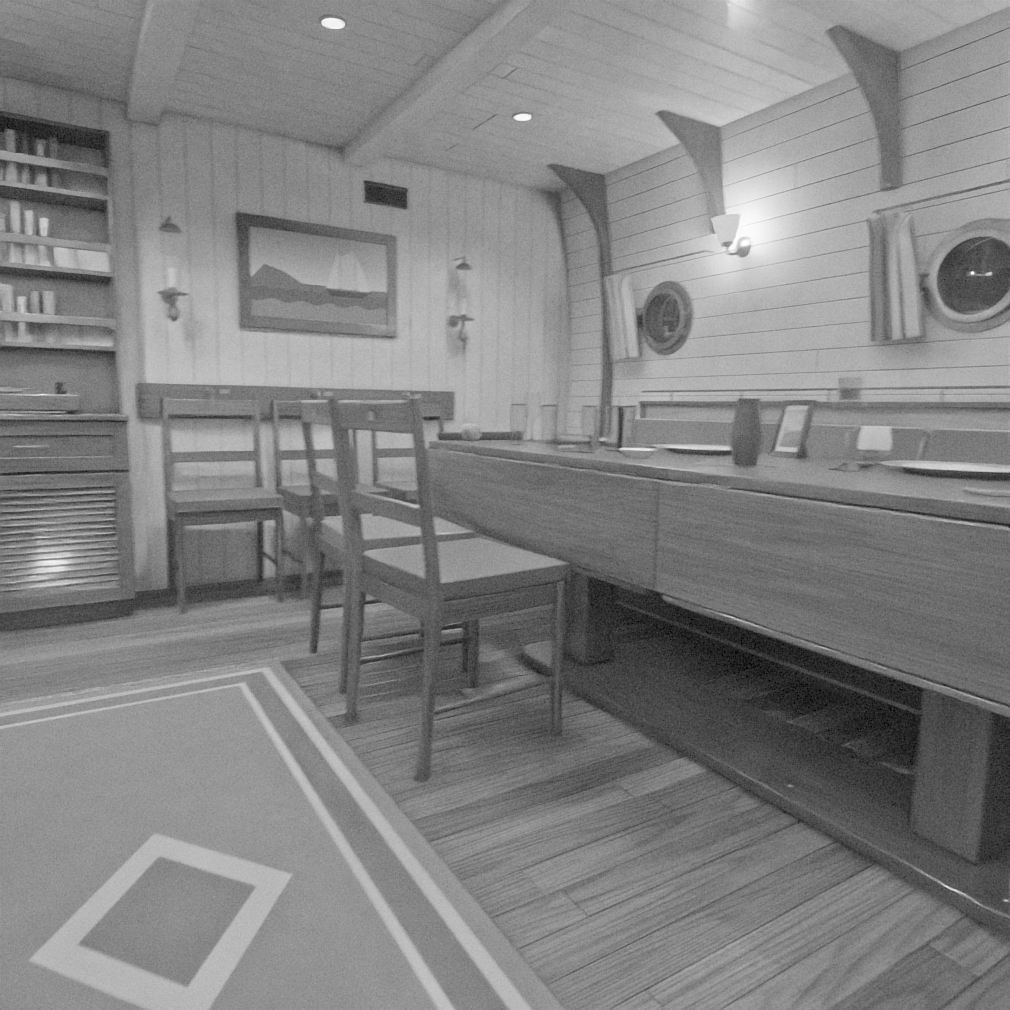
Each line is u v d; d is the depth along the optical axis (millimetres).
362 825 1493
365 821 1508
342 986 1080
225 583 3491
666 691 2156
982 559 1109
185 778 1667
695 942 1189
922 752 1421
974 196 2428
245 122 3269
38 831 1454
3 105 2858
